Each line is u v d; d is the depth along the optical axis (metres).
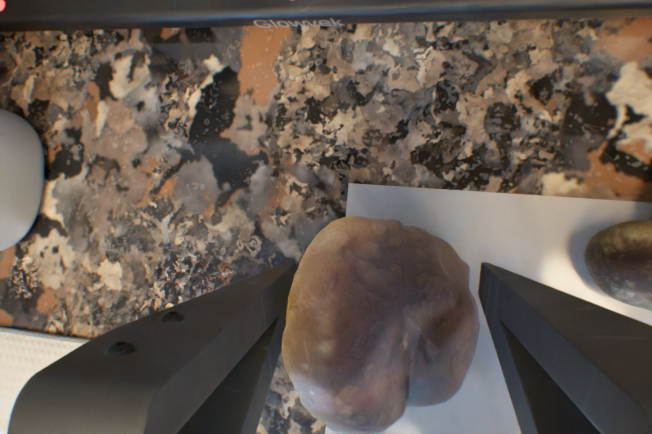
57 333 0.197
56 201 0.202
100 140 0.198
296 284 0.126
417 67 0.167
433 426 0.157
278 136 0.178
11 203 0.188
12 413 0.073
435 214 0.161
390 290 0.126
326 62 0.175
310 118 0.176
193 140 0.187
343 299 0.123
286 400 0.171
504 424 0.151
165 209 0.188
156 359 0.083
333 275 0.124
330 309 0.122
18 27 0.202
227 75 0.185
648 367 0.077
